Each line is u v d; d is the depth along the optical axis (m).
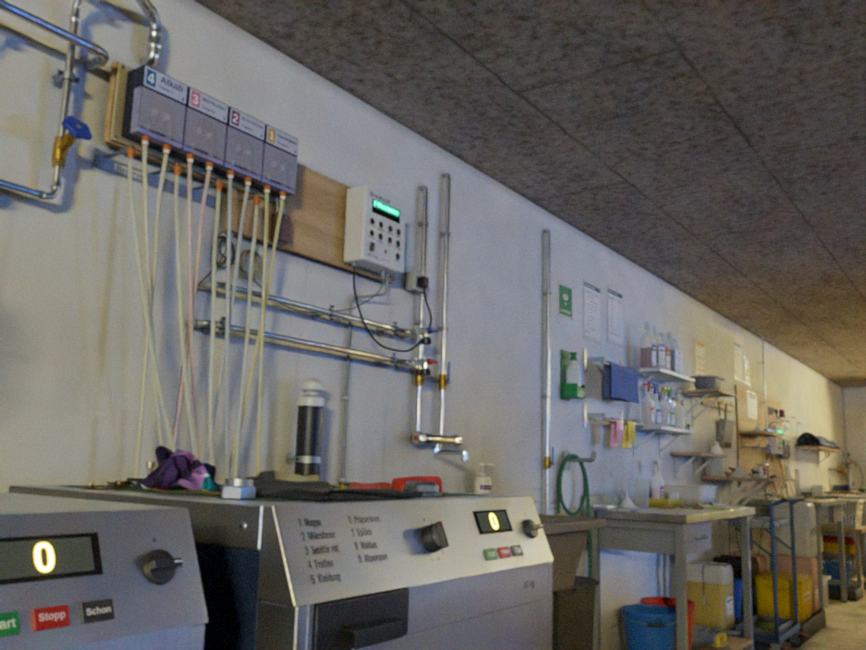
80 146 1.886
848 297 5.617
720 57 2.421
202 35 2.214
